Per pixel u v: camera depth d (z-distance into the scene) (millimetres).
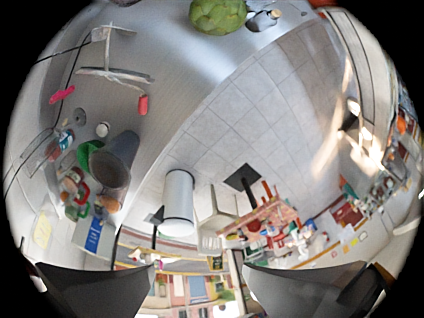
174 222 1010
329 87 948
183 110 262
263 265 4256
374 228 1628
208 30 118
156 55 168
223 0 57
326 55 653
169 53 172
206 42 166
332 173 2163
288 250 3880
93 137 246
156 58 173
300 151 1598
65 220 443
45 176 184
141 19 94
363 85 391
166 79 209
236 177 1735
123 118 241
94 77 150
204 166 1545
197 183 1716
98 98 188
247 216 1053
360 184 1391
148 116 254
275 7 86
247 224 1075
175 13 104
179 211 1097
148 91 217
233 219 1624
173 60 184
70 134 194
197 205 2045
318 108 1160
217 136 1309
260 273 59
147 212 2022
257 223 1015
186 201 1227
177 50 170
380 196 1789
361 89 452
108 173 188
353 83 811
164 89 223
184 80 218
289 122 1281
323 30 395
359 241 1972
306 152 1627
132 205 1853
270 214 1044
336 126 1351
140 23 101
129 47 136
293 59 782
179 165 1481
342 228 2772
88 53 97
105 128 220
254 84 982
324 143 1553
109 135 258
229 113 1159
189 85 227
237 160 1556
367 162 945
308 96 1060
